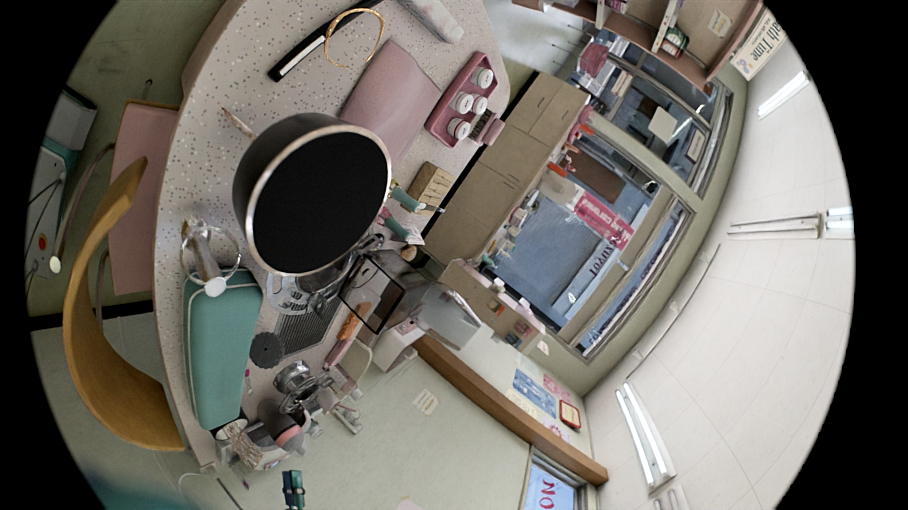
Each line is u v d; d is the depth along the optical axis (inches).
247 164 3.79
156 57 7.89
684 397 40.59
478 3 8.47
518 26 50.71
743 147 49.15
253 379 14.52
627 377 74.00
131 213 8.26
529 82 78.30
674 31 19.40
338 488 23.66
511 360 88.41
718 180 63.23
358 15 5.47
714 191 65.05
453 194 92.65
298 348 17.88
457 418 49.14
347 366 33.09
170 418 7.50
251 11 3.19
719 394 28.81
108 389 3.11
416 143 13.89
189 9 6.91
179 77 12.58
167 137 8.47
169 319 6.57
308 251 5.63
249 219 3.76
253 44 4.11
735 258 44.99
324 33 5.20
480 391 55.81
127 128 5.20
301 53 5.16
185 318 6.54
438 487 31.49
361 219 6.57
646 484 30.19
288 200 4.27
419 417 44.10
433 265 116.96
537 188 91.97
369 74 7.87
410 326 50.06
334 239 6.18
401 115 10.61
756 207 37.75
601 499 38.53
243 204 3.74
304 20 4.67
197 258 5.12
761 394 15.47
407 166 14.78
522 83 77.42
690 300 63.08
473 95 13.66
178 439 7.02
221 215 7.05
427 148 15.06
